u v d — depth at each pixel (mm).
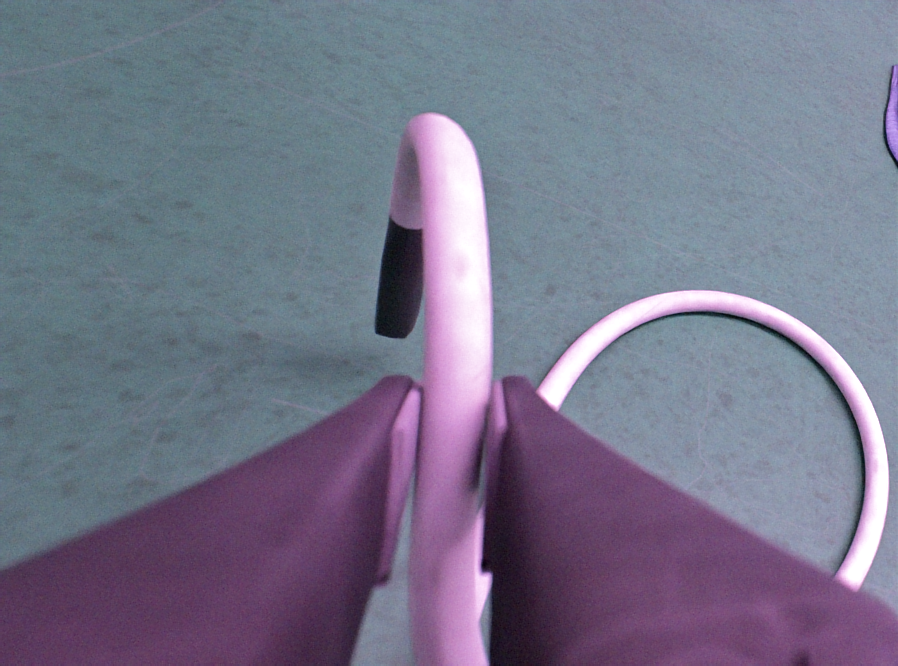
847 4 506
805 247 318
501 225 256
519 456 74
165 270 204
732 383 253
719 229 302
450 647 110
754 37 421
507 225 257
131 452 176
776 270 300
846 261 324
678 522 56
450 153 113
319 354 204
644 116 330
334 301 215
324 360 204
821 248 322
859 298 311
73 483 170
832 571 223
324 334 208
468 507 105
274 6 280
